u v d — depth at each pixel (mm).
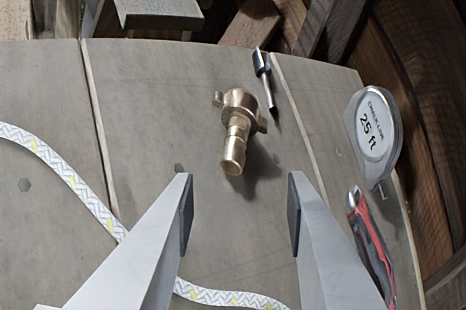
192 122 263
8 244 210
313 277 88
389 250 242
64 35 1377
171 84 275
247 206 240
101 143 248
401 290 224
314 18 448
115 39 287
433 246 287
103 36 886
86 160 238
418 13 274
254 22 771
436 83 260
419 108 314
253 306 204
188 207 155
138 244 123
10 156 233
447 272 196
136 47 286
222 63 295
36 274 205
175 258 138
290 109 288
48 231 216
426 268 303
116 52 281
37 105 251
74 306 100
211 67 291
